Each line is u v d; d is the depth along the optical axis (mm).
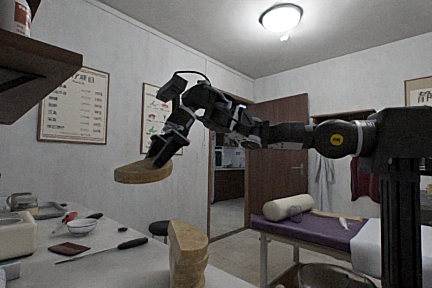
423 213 2324
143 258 576
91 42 1943
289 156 3175
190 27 2360
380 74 2633
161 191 2432
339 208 2854
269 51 2844
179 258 371
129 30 2200
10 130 1548
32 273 491
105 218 948
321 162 2905
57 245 634
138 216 2230
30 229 571
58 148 1751
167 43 2529
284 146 645
